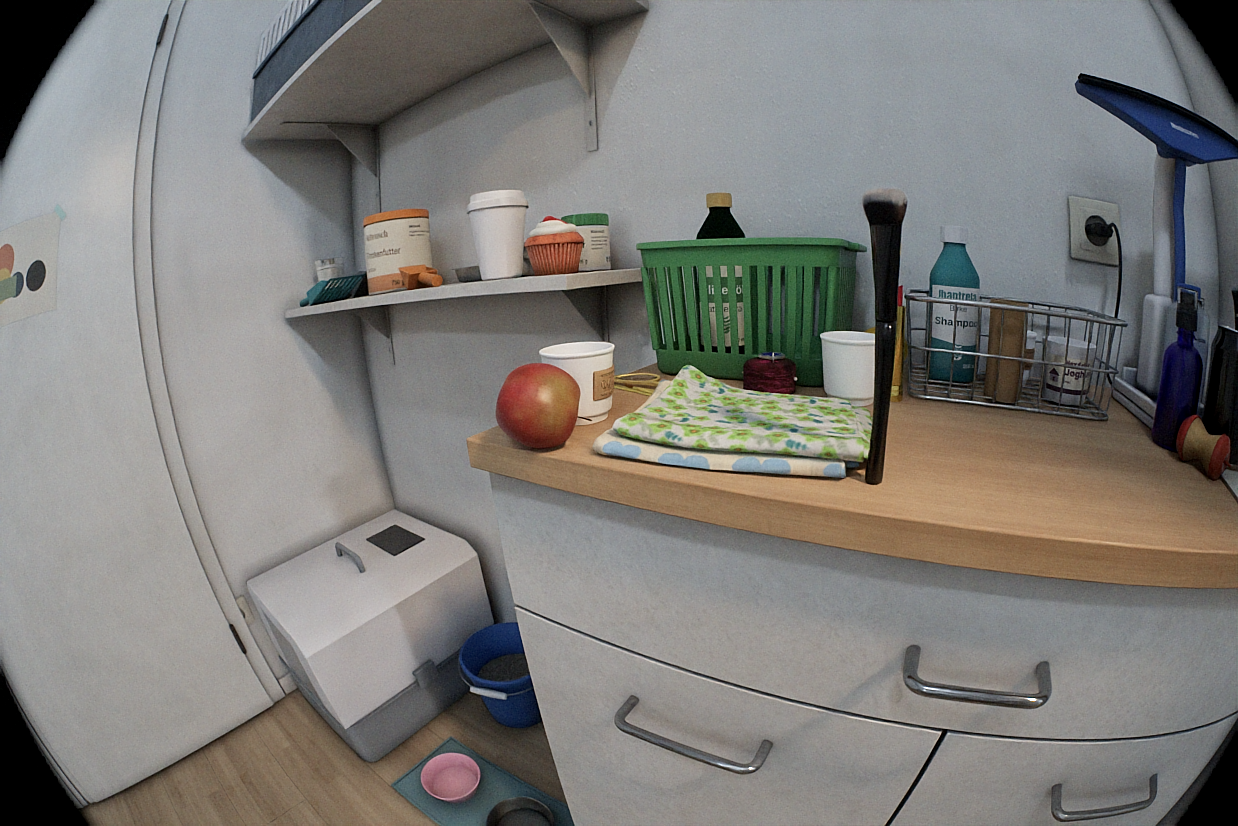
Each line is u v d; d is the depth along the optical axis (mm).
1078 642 200
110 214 556
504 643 1164
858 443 274
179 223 740
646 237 752
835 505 257
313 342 1122
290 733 910
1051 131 400
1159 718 155
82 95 348
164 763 626
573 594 411
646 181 723
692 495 301
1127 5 212
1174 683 150
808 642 305
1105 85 225
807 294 462
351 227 1159
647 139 700
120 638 616
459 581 1118
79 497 563
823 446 281
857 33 491
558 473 353
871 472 273
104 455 627
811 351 634
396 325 1151
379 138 1023
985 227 497
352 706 846
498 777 891
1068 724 207
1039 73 376
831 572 284
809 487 280
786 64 558
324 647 799
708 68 615
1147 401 308
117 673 583
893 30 464
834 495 268
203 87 672
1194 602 144
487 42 686
